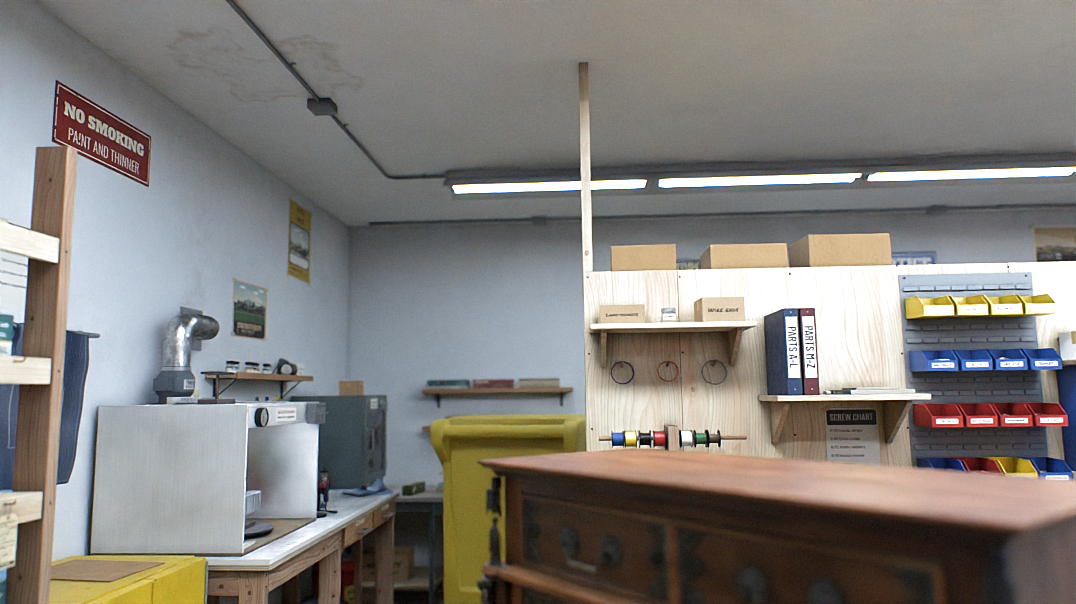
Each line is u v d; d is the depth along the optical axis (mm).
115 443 2592
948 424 2483
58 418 1832
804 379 2410
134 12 2457
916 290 2673
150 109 3019
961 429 2615
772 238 5438
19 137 2304
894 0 2443
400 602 5007
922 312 2537
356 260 5609
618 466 1362
